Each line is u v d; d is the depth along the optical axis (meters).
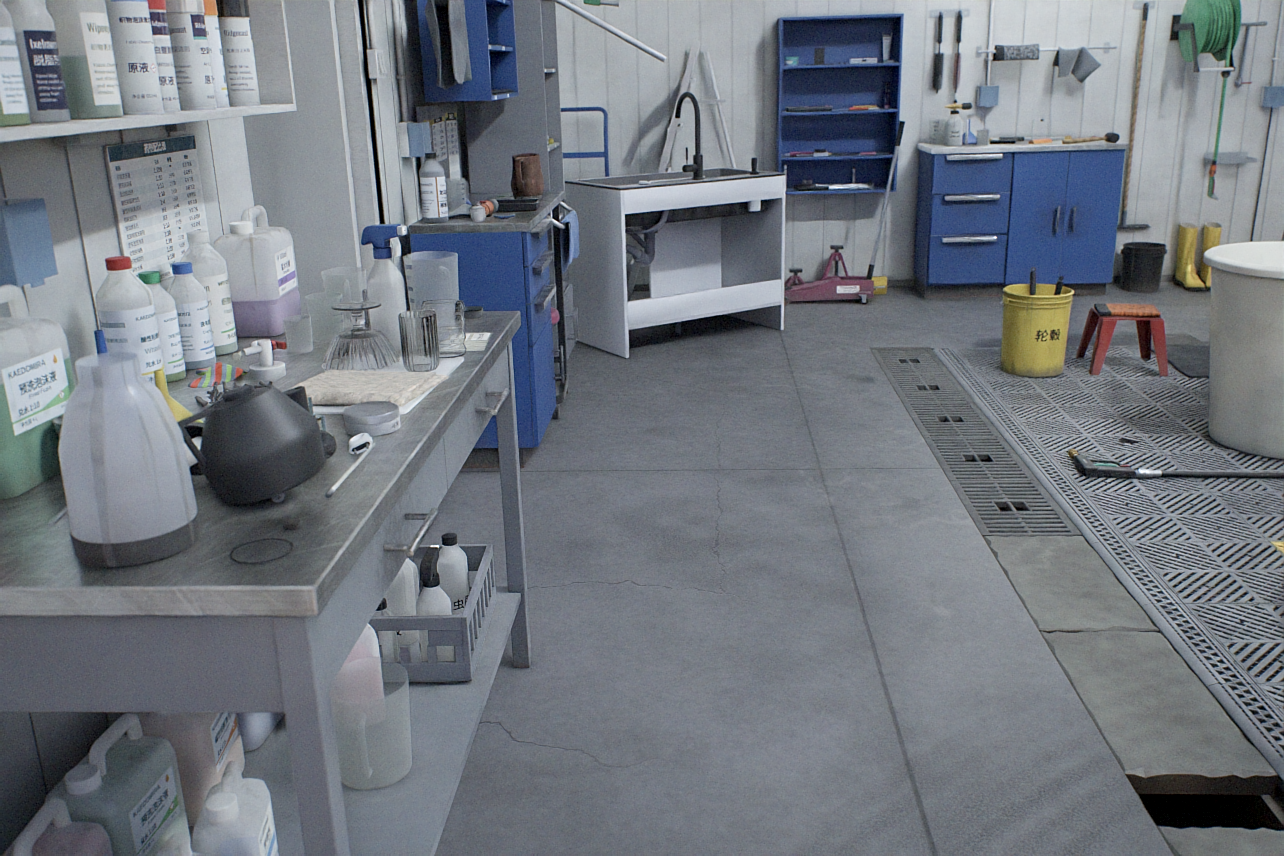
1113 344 5.573
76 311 1.886
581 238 5.729
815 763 2.306
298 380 1.973
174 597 1.183
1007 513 3.549
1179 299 6.544
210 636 1.223
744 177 5.691
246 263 2.263
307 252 3.681
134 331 1.836
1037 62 6.706
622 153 7.000
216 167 2.434
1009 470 3.922
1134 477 3.791
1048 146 6.429
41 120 1.529
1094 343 5.070
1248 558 3.181
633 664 2.710
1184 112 6.746
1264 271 3.740
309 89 3.520
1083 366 5.212
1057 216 6.518
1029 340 4.997
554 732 2.441
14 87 1.422
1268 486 3.701
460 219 3.934
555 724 2.471
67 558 1.259
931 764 2.292
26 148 1.752
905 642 2.776
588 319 5.825
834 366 5.321
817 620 2.898
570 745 2.392
